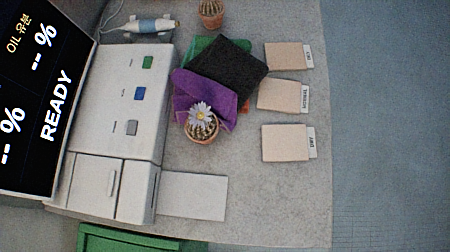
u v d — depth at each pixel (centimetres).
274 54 52.2
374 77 135.3
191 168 45.7
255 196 43.7
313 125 47.6
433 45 142.9
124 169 39.8
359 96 131.5
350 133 124.7
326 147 46.1
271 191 43.8
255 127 47.9
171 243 51.2
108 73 46.1
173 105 48.7
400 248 103.6
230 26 56.2
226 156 46.2
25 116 31.5
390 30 147.0
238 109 46.9
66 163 40.3
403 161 118.3
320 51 53.2
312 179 44.2
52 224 51.6
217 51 49.0
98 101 44.2
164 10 58.9
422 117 126.0
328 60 139.7
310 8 57.6
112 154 40.8
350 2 155.5
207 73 47.7
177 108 48.7
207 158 46.2
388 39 144.5
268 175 44.8
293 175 44.6
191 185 44.1
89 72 46.5
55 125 37.1
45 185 34.5
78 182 39.1
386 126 125.2
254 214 42.6
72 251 58.6
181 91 49.0
